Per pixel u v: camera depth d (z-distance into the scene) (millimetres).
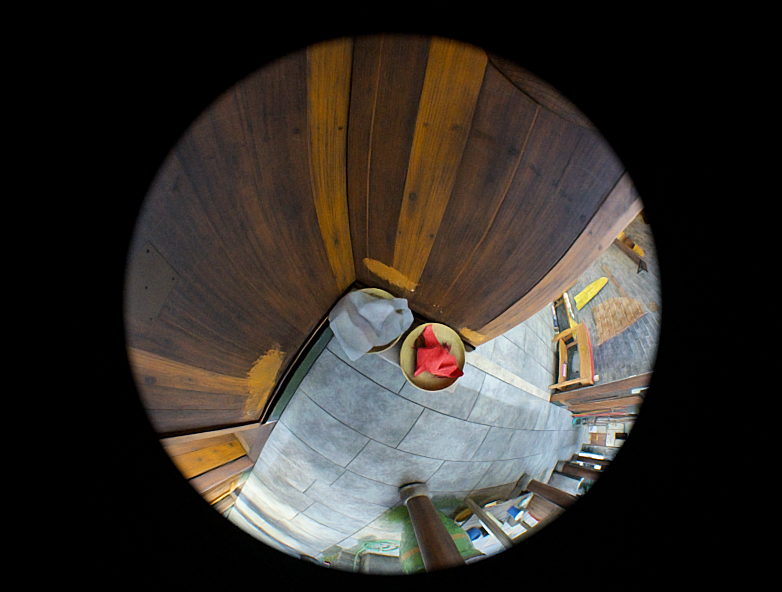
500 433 595
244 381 273
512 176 127
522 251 255
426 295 665
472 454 521
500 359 999
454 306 610
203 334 97
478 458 477
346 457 518
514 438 505
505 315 457
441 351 621
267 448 319
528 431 492
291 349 578
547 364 937
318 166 229
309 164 200
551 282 225
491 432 625
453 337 708
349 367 901
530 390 789
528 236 212
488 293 446
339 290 789
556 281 206
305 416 648
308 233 390
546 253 193
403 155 227
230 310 201
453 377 593
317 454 475
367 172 315
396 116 109
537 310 325
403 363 628
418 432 692
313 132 108
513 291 364
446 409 790
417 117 100
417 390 863
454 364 613
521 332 1162
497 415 715
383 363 943
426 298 682
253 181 100
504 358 1004
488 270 383
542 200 110
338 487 288
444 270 498
